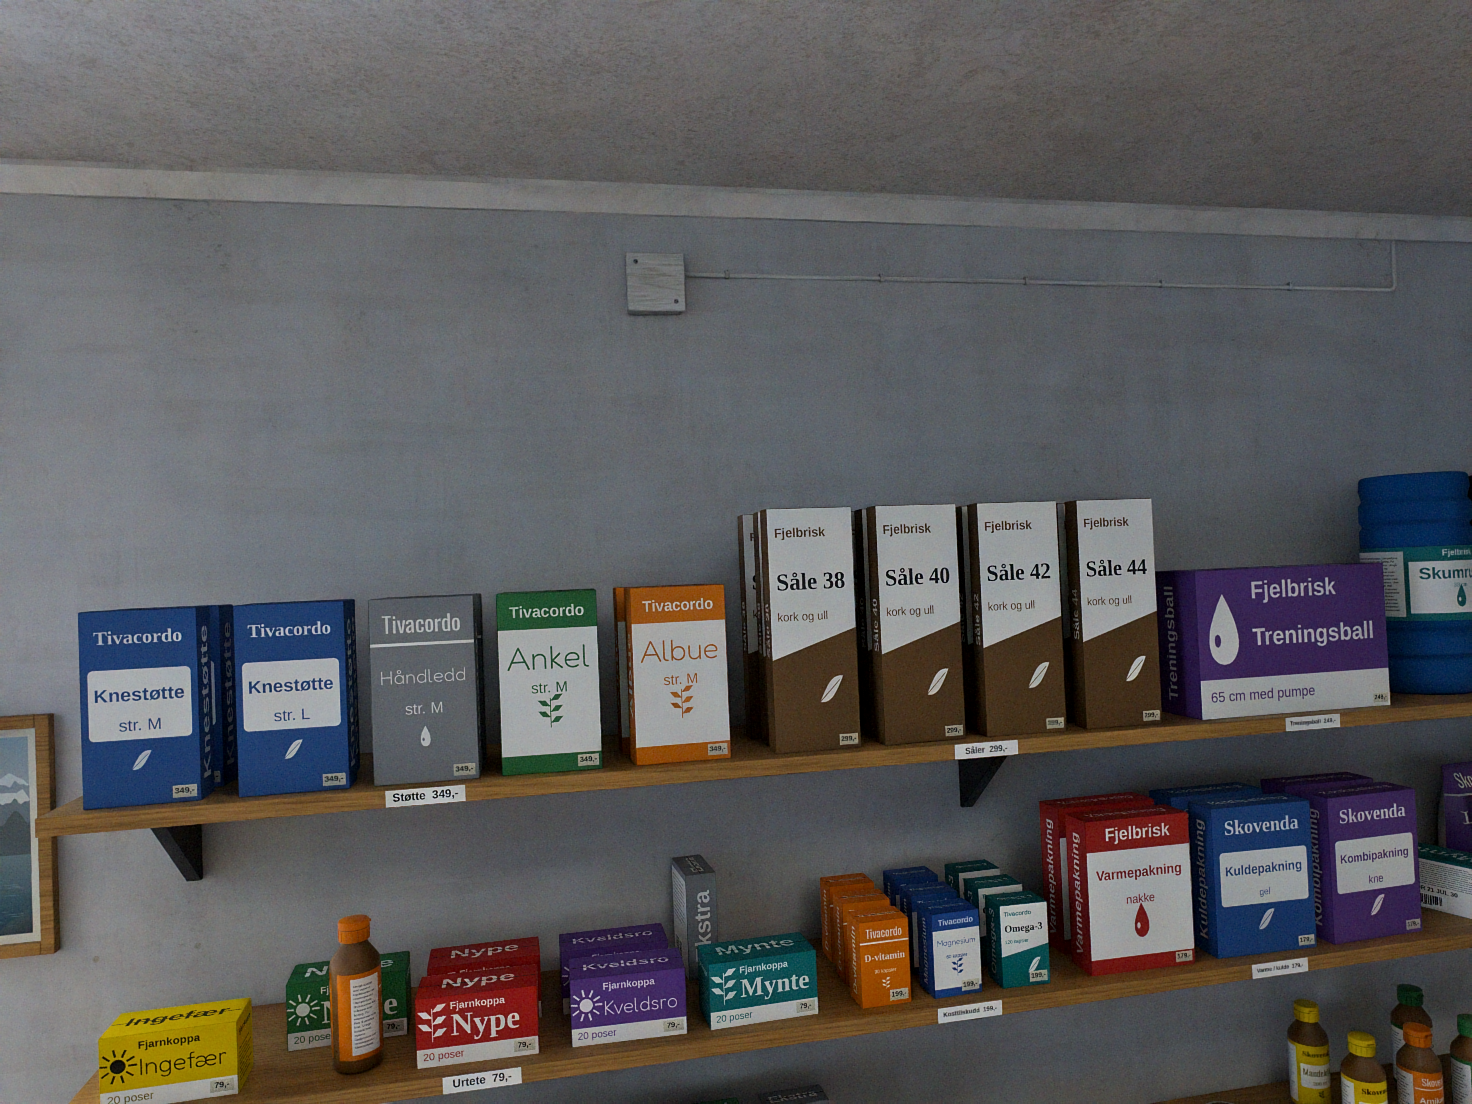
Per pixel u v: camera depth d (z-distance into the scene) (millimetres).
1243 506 1648
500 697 1158
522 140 1267
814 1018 1214
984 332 1561
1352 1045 1428
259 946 1323
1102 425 1599
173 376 1321
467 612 1150
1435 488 1480
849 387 1513
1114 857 1312
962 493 1546
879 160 1375
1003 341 1568
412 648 1138
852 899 1325
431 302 1391
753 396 1482
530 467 1412
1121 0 1002
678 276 1428
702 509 1461
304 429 1352
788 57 1087
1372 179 1522
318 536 1352
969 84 1166
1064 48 1092
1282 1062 1634
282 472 1345
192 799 1087
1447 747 1717
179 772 1085
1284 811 1364
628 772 1159
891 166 1397
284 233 1354
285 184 1336
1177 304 1633
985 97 1200
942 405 1543
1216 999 1612
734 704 1463
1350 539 1689
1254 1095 1590
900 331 1533
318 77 1089
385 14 974
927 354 1541
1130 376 1612
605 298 1441
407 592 1374
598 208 1432
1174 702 1399
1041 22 1037
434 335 1390
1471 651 1477
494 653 1395
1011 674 1289
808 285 1504
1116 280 1611
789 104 1198
